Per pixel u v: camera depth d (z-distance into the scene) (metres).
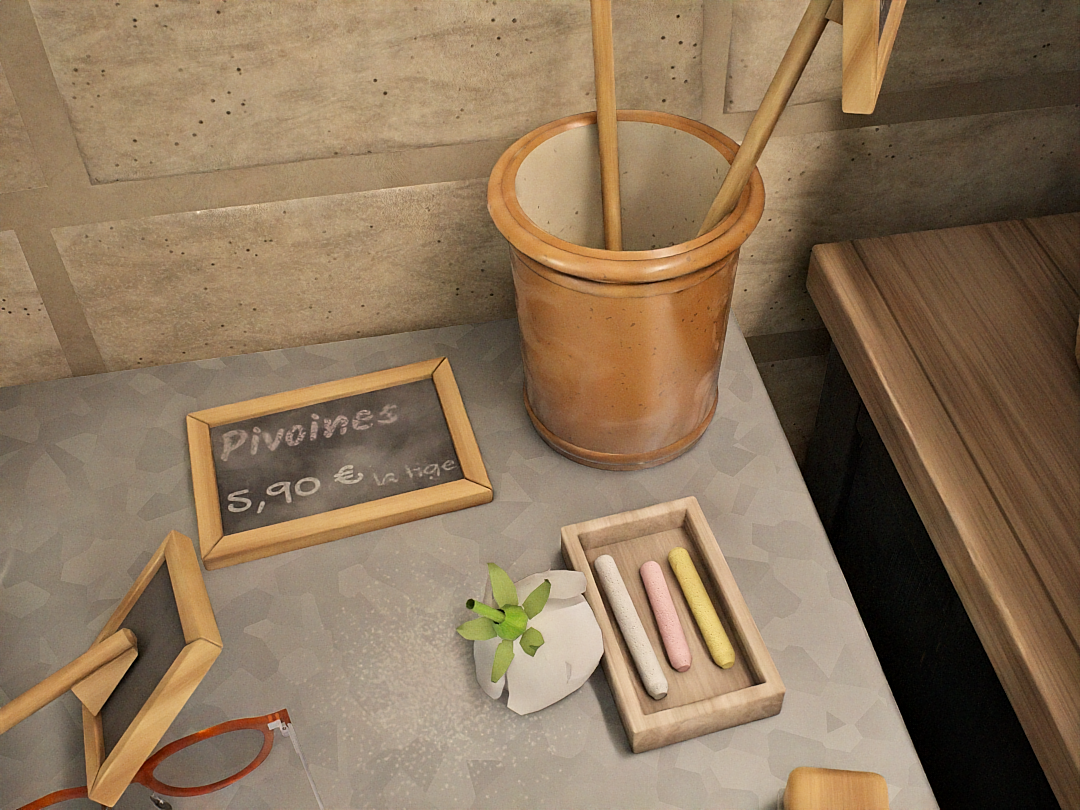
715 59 0.625
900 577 0.699
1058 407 0.594
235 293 0.681
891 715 0.509
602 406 0.573
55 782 0.498
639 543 0.571
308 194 0.644
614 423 0.581
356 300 0.700
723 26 0.611
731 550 0.575
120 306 0.673
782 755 0.498
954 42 0.637
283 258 0.669
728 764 0.496
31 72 0.565
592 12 0.537
